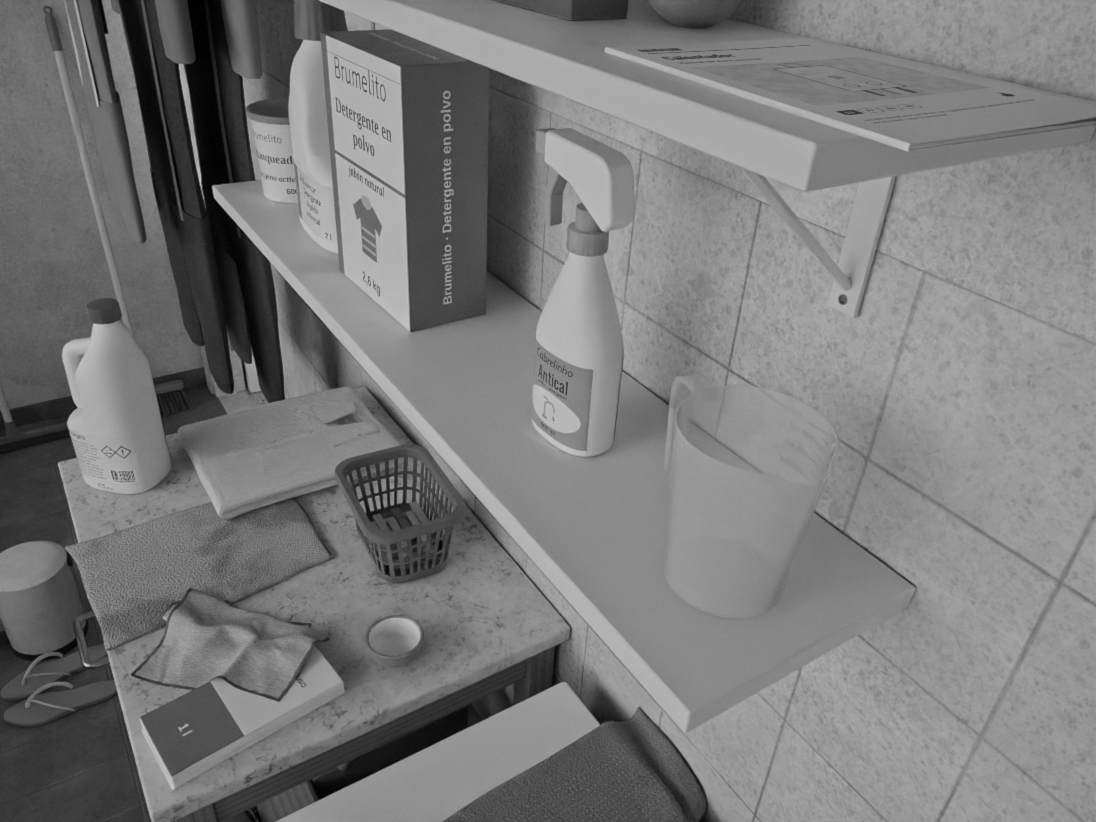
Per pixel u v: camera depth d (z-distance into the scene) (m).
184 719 0.932
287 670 0.992
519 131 0.919
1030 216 0.483
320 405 1.466
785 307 0.658
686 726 0.516
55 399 2.931
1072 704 0.537
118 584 1.121
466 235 0.888
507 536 1.217
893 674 0.658
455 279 0.907
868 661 0.677
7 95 2.451
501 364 0.859
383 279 0.926
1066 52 0.446
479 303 0.941
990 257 0.509
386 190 0.858
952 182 0.517
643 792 0.923
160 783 0.890
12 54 2.412
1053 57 0.452
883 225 0.566
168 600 1.102
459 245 0.889
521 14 0.586
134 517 1.242
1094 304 0.466
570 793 0.920
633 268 0.809
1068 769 0.550
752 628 0.571
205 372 3.145
